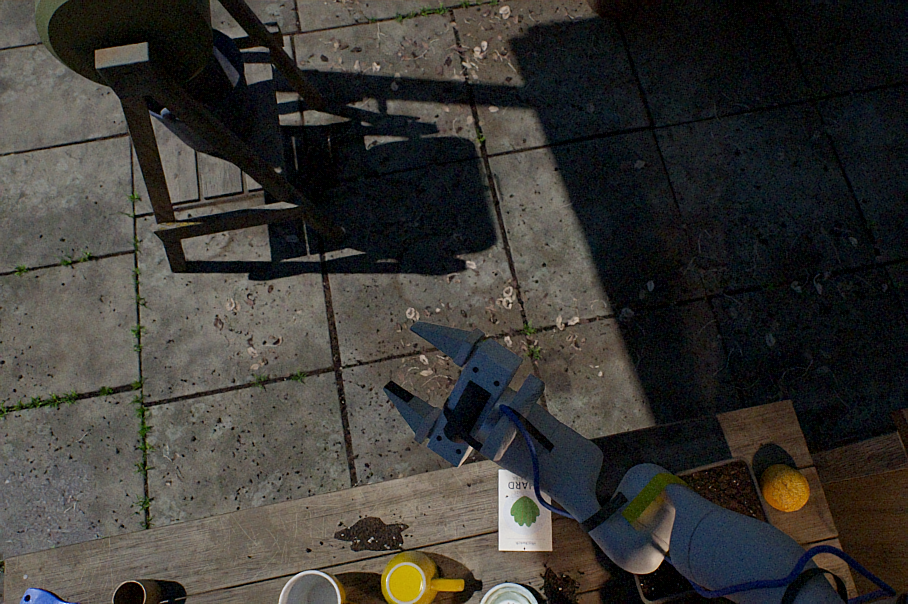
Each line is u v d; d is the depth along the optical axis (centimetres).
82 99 229.7
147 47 127.8
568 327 204.6
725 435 114.4
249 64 194.6
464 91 231.3
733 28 240.0
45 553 108.1
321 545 108.7
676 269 210.7
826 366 201.0
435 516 110.1
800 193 219.3
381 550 108.3
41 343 202.4
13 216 215.7
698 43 237.9
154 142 150.4
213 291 207.8
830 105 230.0
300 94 219.9
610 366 200.7
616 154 223.7
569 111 228.8
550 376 199.7
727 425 115.0
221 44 176.0
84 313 205.4
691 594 106.6
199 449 192.6
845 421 195.8
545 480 67.1
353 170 221.3
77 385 198.3
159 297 207.2
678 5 243.3
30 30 238.7
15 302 206.5
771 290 207.2
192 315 205.4
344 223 215.3
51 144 224.2
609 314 206.3
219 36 173.9
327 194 218.6
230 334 203.5
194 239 213.4
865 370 200.7
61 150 223.4
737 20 241.1
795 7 243.0
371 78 232.8
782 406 116.1
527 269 210.4
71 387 198.1
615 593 106.4
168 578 107.0
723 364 200.9
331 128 226.2
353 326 204.4
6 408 196.7
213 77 187.9
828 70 234.5
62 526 185.9
